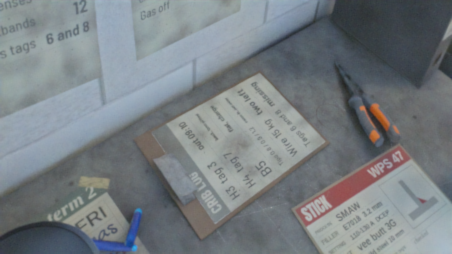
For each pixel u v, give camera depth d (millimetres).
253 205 750
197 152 799
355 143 876
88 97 736
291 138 853
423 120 947
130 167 763
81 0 629
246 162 800
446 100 1001
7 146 671
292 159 820
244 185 767
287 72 984
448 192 829
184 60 865
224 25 897
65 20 627
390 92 991
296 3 1049
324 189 789
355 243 728
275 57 1012
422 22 943
